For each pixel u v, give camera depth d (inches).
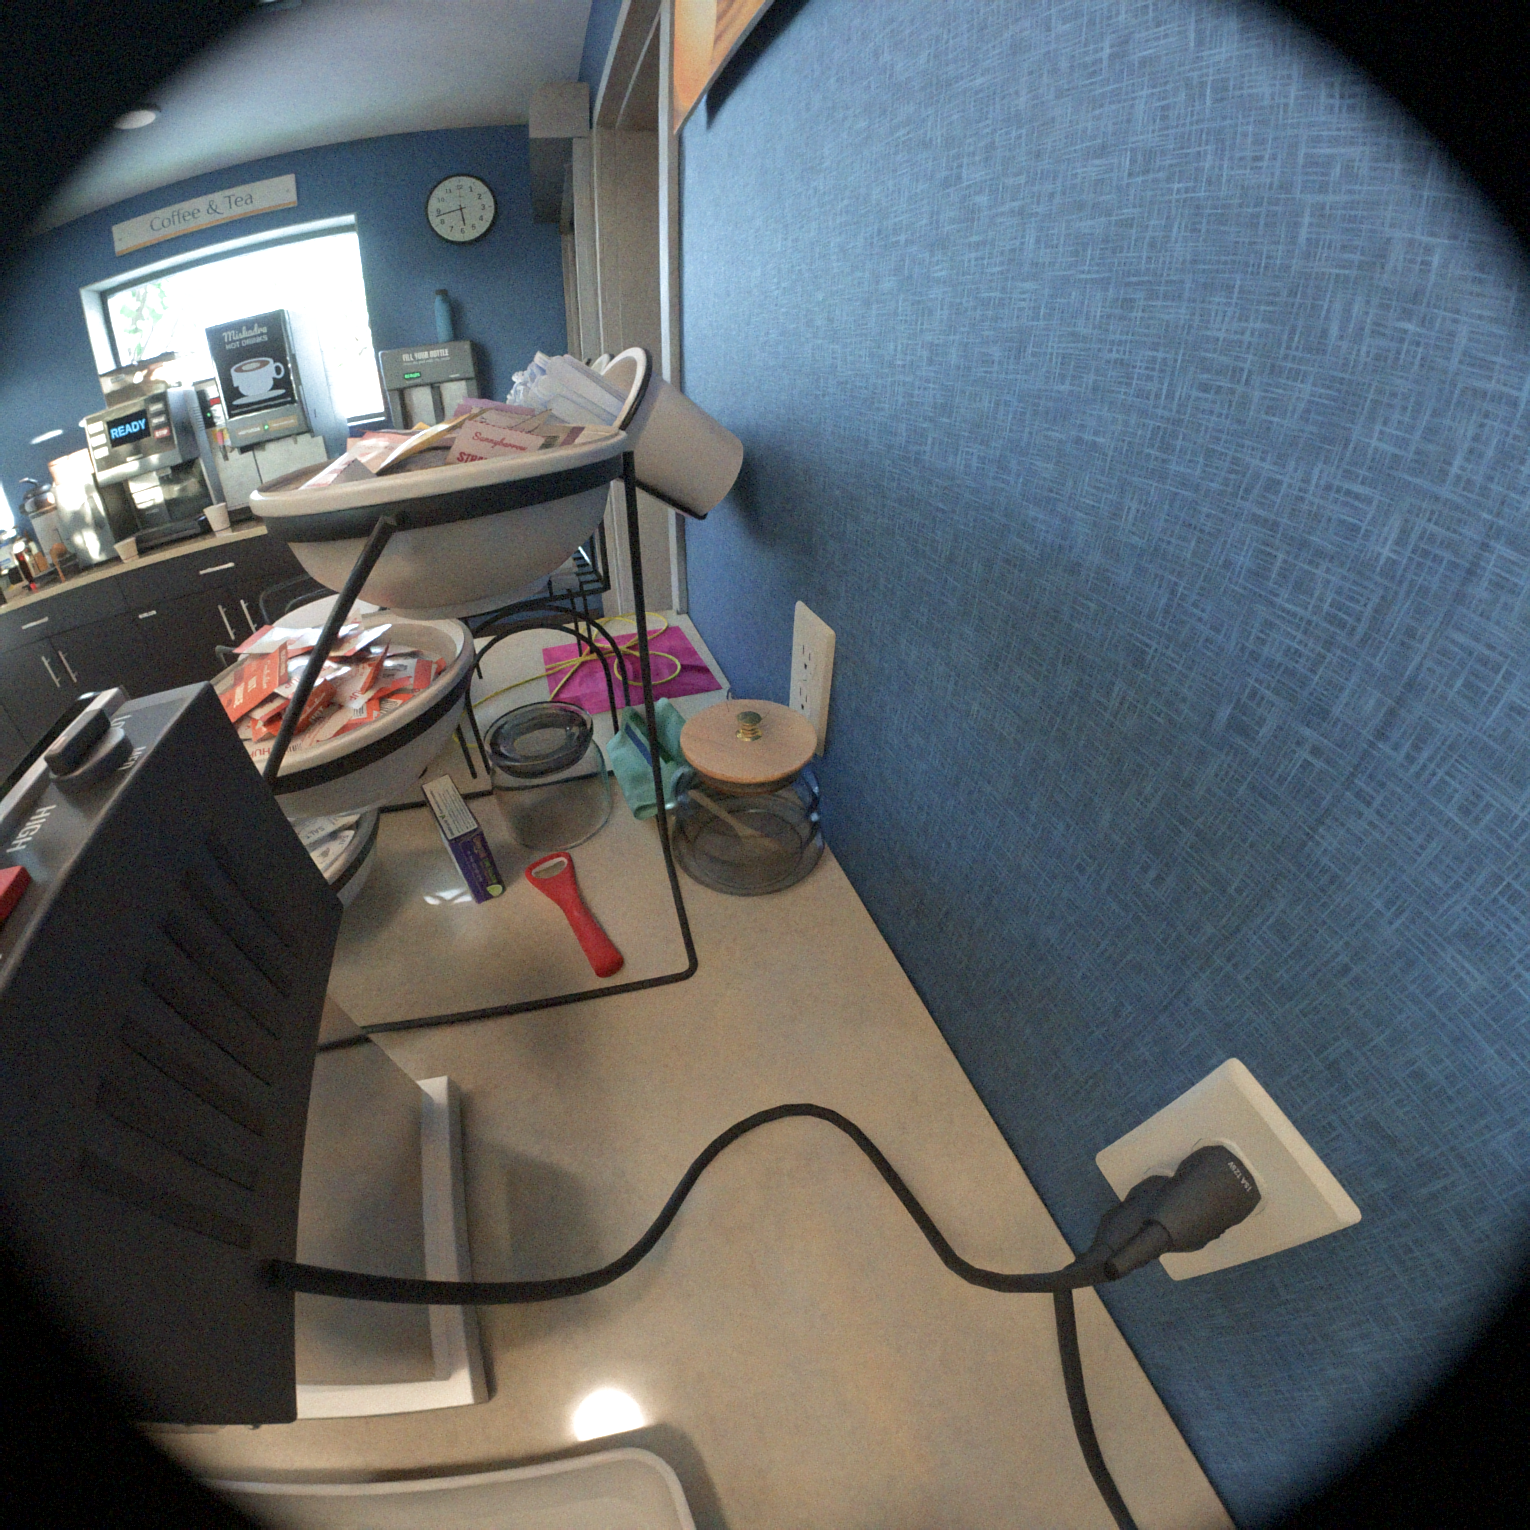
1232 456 5.01
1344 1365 3.80
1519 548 2.63
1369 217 2.70
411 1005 13.70
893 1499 5.97
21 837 2.95
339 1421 5.95
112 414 49.81
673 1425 7.03
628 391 17.07
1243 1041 6.02
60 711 63.38
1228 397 4.82
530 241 73.99
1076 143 5.06
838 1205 10.56
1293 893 5.30
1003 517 8.83
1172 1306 6.92
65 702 63.19
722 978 15.18
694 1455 6.62
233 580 67.68
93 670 63.40
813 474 15.11
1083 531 7.36
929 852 13.37
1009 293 7.18
